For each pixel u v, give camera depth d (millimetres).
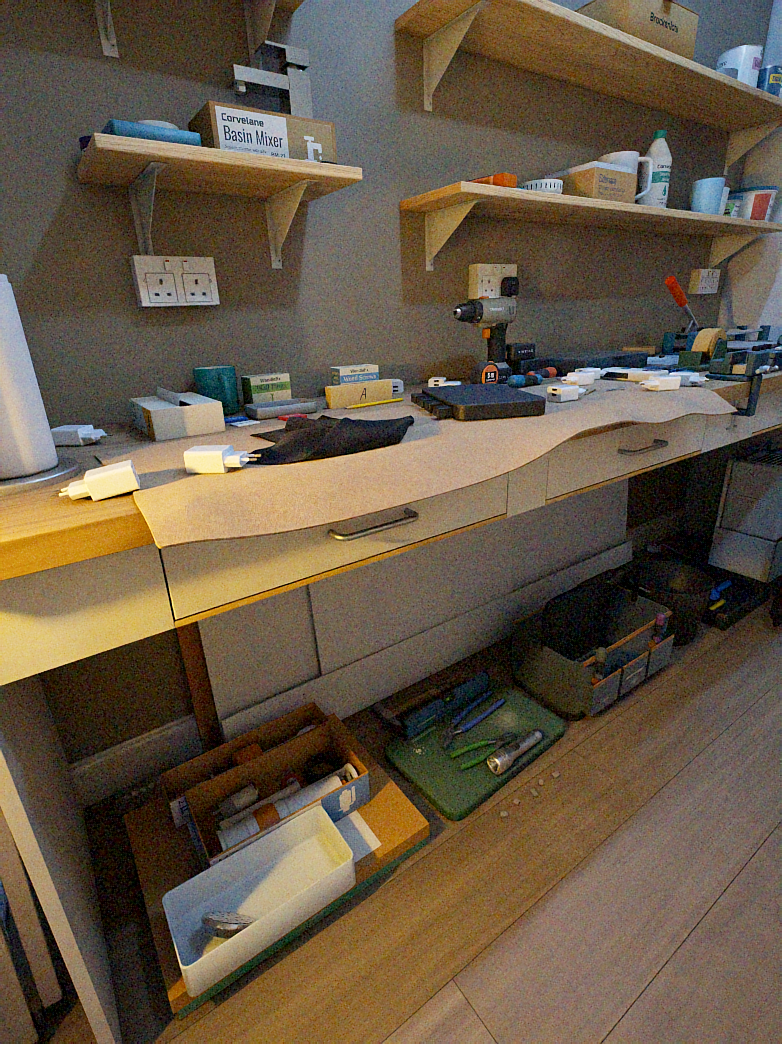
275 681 1339
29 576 523
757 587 1950
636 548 2339
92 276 952
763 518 1928
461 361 1495
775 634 1728
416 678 1567
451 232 1256
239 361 1142
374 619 1461
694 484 2416
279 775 1182
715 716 1396
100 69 880
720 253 2038
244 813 1047
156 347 1043
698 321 2144
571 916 951
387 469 673
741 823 1108
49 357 948
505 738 1298
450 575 1596
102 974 801
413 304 1353
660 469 2297
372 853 1011
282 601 1306
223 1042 803
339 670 1413
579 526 1944
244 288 1106
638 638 1457
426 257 1333
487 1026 809
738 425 1333
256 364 1165
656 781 1213
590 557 1990
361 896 998
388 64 1149
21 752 658
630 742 1324
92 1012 708
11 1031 762
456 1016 822
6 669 534
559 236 1577
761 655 1629
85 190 913
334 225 1179
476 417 884
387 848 1019
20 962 915
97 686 1160
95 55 872
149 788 1243
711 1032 793
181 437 878
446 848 1081
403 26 1119
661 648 1499
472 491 849
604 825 1116
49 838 682
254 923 832
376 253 1255
